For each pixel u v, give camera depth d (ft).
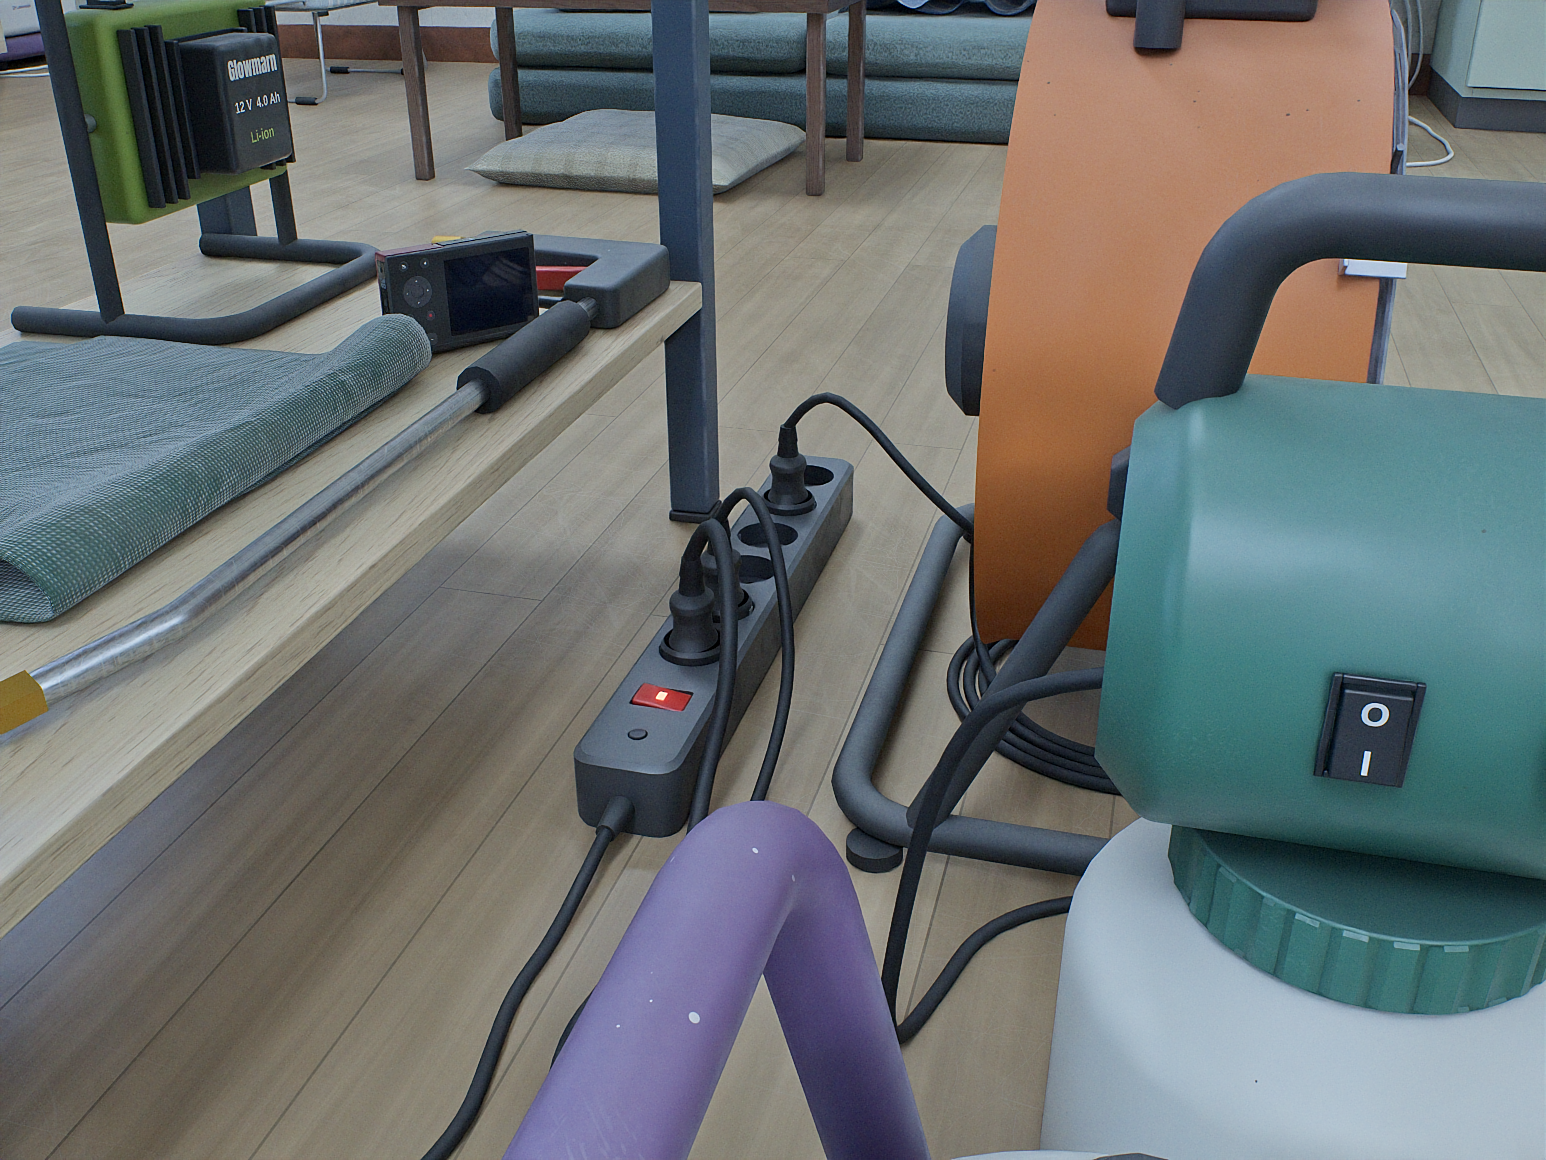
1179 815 1.286
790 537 3.094
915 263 5.568
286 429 2.162
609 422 4.038
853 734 2.432
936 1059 1.904
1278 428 1.207
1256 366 1.872
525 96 8.357
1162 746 1.211
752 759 2.539
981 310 2.322
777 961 0.881
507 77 7.790
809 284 5.307
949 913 2.167
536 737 2.606
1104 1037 1.427
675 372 3.266
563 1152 0.575
